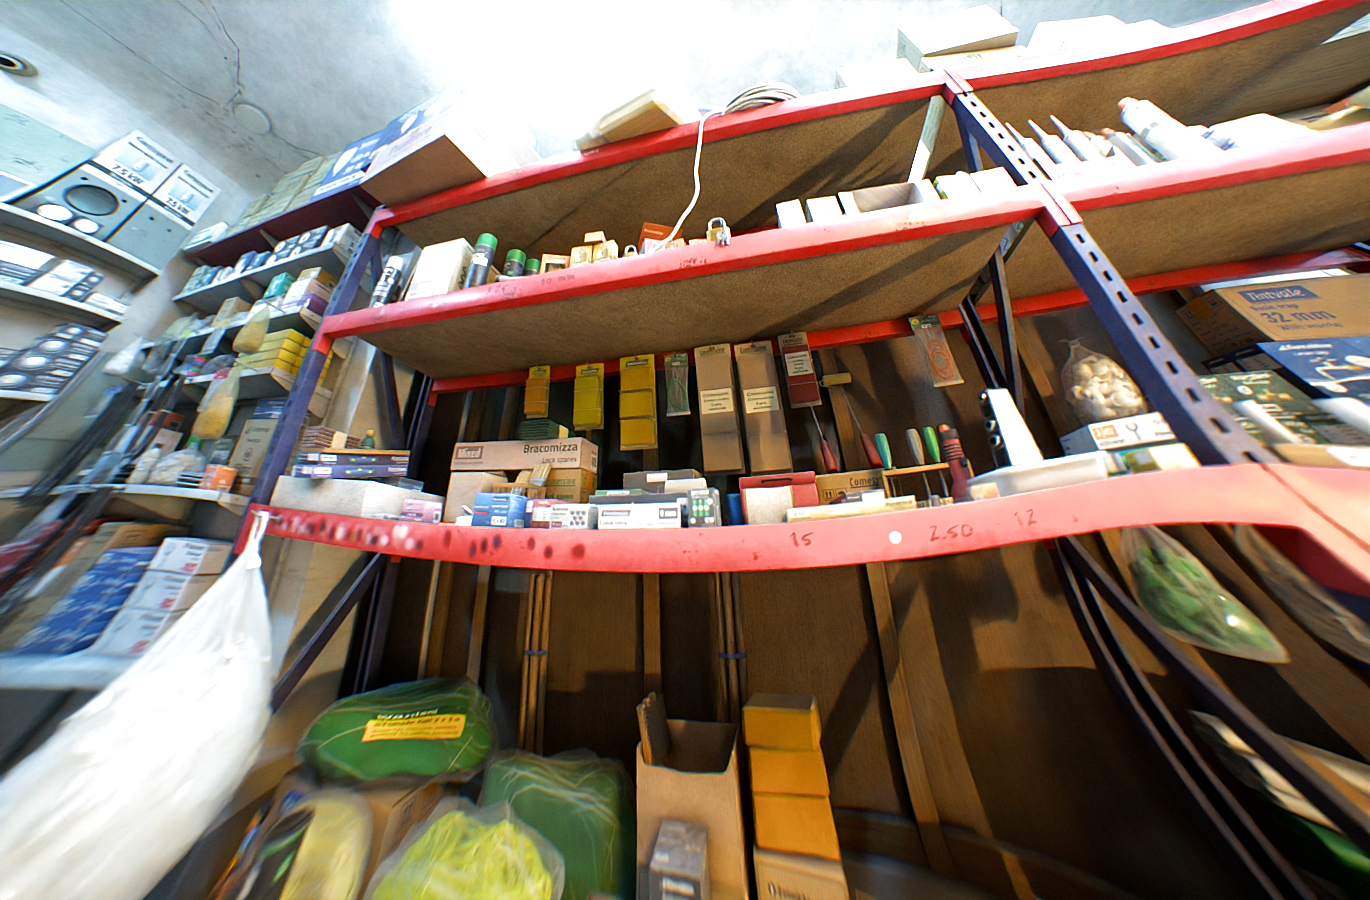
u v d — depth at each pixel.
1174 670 0.598
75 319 1.756
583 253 1.115
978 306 1.233
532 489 1.064
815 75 2.282
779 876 0.613
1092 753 0.794
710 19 2.027
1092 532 1.002
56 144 1.689
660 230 1.241
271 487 0.982
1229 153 0.706
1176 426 0.532
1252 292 0.874
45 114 1.783
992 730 0.850
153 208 2.000
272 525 0.877
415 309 1.160
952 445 0.802
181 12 1.769
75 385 1.734
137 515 1.511
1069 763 0.794
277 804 0.794
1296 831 0.598
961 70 1.079
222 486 1.137
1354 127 0.671
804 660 1.065
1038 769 0.800
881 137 1.297
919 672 0.963
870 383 1.470
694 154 1.367
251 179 2.748
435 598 1.422
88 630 0.952
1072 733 0.814
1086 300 1.126
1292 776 0.517
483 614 1.350
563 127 2.579
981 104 0.990
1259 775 0.609
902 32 1.429
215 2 1.747
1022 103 1.155
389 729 0.848
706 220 1.641
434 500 1.085
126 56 1.929
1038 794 0.784
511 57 2.176
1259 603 0.849
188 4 1.741
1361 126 0.669
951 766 0.837
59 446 1.660
